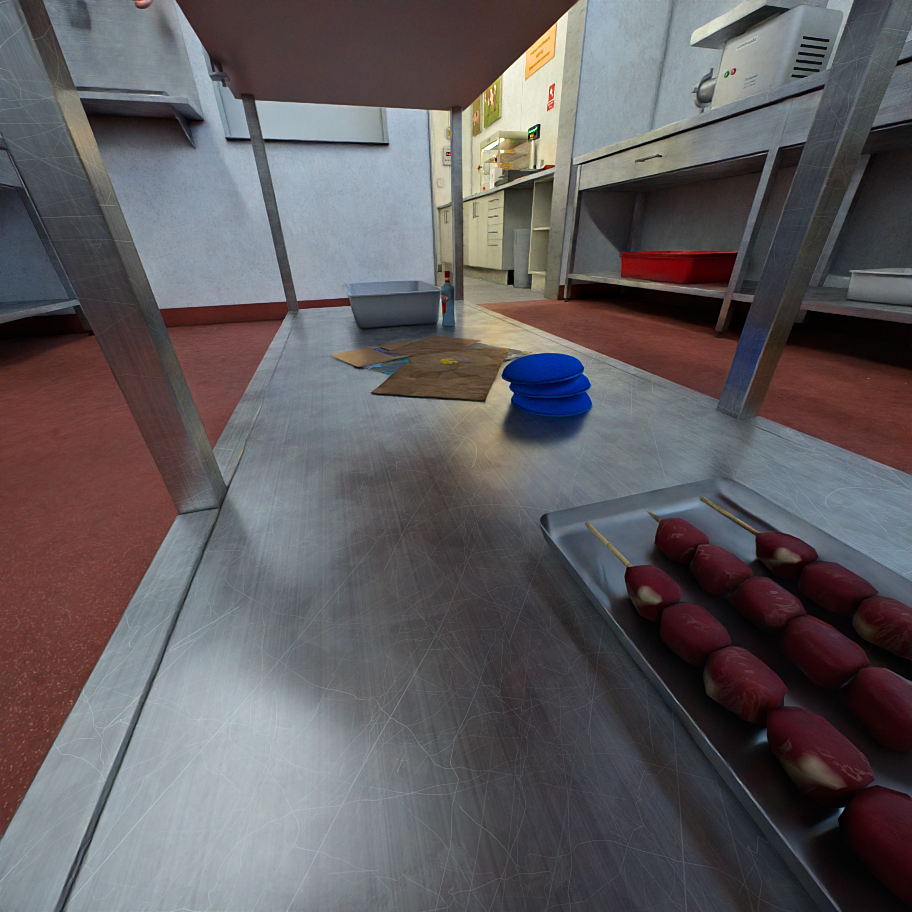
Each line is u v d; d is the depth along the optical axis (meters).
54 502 0.758
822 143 0.410
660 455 0.461
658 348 1.686
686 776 0.187
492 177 3.986
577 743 0.200
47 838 0.173
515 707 0.216
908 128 1.211
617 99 2.545
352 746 0.201
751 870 0.159
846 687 0.210
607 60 2.430
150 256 2.252
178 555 0.330
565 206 2.764
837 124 0.396
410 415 0.586
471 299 3.254
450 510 0.376
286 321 1.345
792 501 0.376
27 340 2.175
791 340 1.754
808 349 1.613
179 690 0.229
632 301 2.932
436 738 0.204
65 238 0.268
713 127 1.694
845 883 0.154
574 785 0.185
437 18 0.850
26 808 0.182
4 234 2.043
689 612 0.236
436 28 0.890
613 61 2.441
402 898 0.154
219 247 2.322
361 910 0.152
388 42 0.946
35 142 0.244
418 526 0.356
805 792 0.173
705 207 2.398
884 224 1.648
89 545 0.644
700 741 0.188
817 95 1.336
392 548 0.331
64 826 0.176
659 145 1.968
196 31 0.875
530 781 0.186
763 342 0.498
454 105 1.395
